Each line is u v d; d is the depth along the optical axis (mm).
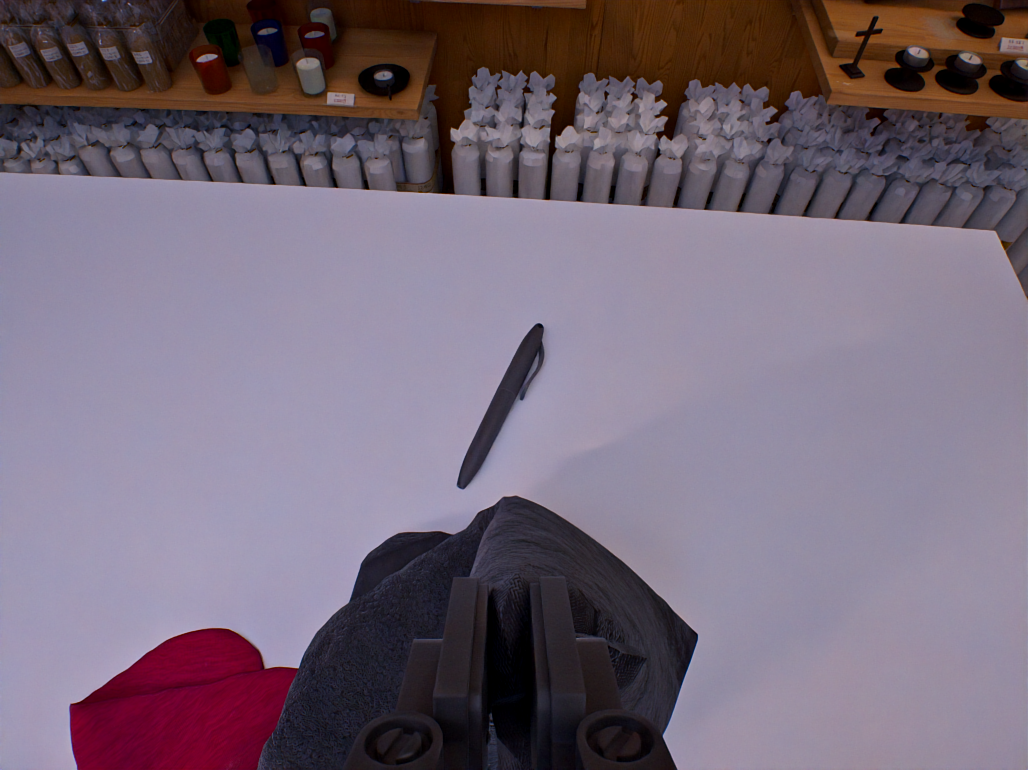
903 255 484
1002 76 1066
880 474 384
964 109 1046
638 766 84
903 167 1297
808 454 390
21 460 378
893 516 369
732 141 1346
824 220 502
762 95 1401
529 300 452
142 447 384
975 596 345
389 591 308
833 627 335
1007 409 411
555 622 114
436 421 398
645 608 287
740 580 348
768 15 1308
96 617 330
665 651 295
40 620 329
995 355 434
